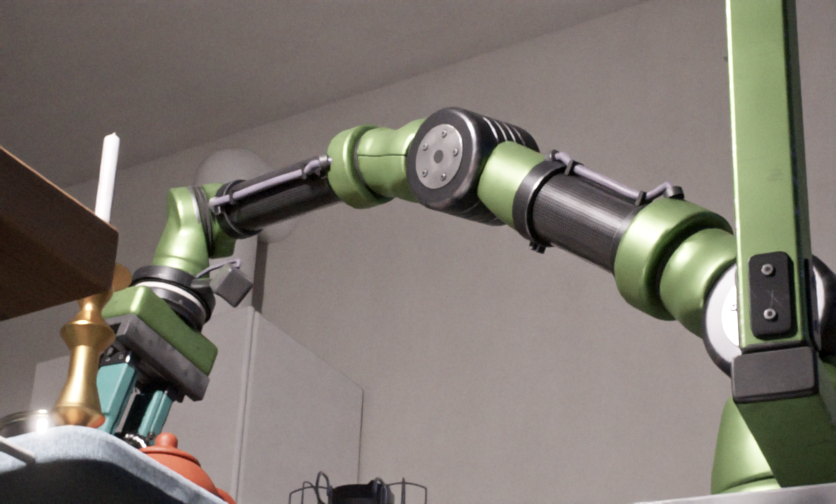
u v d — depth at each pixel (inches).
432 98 140.89
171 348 61.16
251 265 135.07
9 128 150.87
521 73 137.41
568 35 136.67
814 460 38.56
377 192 58.10
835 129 121.48
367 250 137.60
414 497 125.82
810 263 37.92
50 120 149.68
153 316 60.72
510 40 138.62
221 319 123.24
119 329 59.99
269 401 121.72
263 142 148.17
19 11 138.03
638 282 49.03
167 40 140.24
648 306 49.44
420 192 55.18
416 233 135.88
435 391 128.78
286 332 138.17
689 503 33.83
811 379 36.10
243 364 120.55
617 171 128.99
